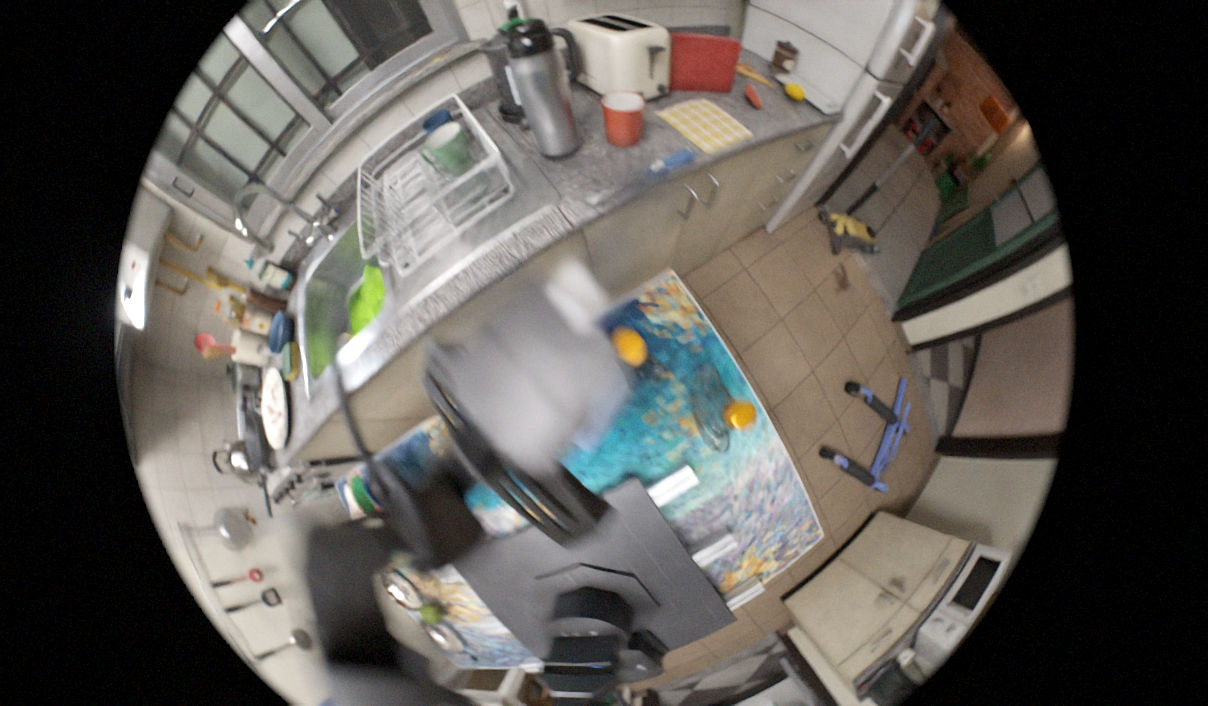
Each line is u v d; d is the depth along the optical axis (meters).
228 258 0.293
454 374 0.081
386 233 0.058
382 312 0.451
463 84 0.501
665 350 0.422
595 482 0.389
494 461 0.103
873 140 0.695
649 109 0.502
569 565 0.328
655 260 0.865
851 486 0.983
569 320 0.077
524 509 0.145
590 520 0.120
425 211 0.058
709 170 0.530
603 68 0.426
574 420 0.073
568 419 0.073
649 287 0.446
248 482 0.354
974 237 0.472
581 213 0.448
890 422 0.936
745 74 0.524
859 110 0.420
